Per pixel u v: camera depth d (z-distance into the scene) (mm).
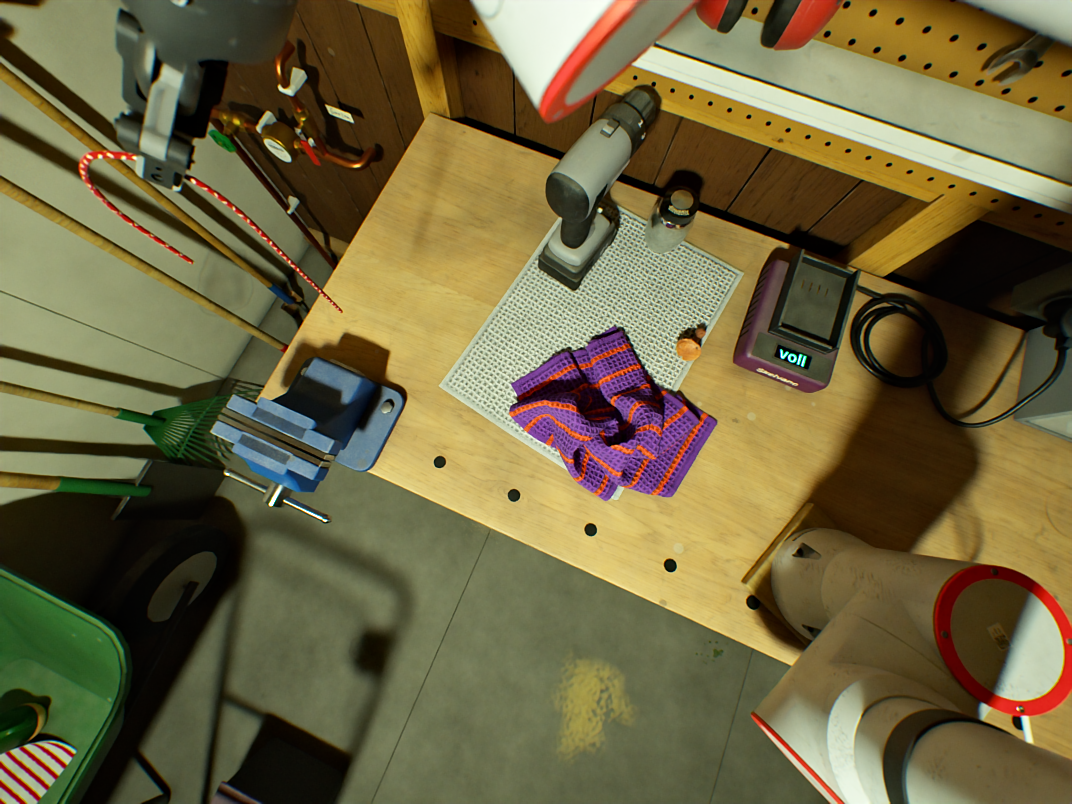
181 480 1311
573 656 1338
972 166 381
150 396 1291
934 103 402
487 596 1377
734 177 683
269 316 1601
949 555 578
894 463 606
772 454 609
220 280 1358
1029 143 392
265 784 1062
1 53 754
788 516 589
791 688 389
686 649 1344
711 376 635
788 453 609
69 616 851
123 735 1283
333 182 1234
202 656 1334
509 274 673
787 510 591
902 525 586
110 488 1113
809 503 583
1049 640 346
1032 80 384
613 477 566
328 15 717
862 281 673
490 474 600
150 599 1119
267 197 1399
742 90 402
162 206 1107
